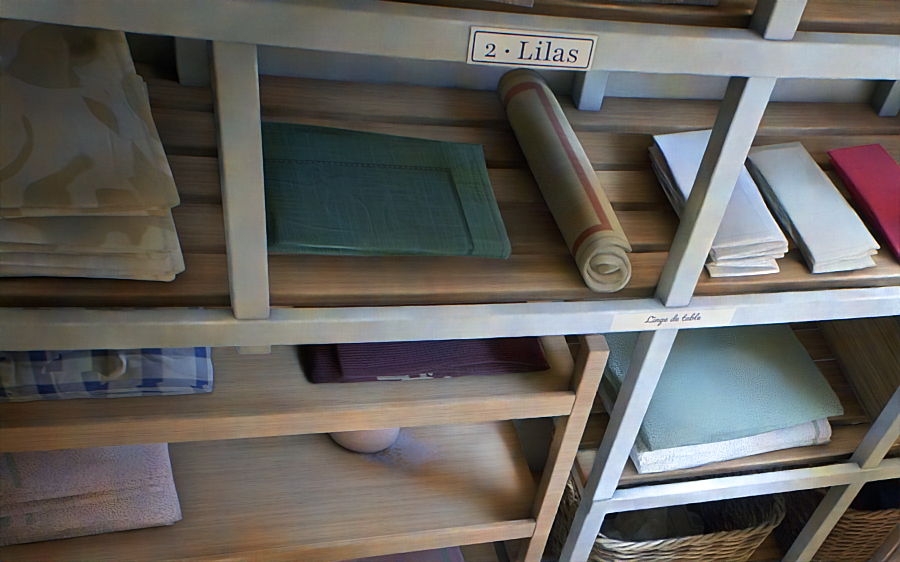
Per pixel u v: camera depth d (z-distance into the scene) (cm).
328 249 114.5
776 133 153.7
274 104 127.7
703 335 169.5
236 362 128.7
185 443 154.0
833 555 209.1
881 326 175.3
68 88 104.3
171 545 144.7
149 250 105.1
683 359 165.9
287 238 112.9
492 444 168.2
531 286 122.7
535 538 162.8
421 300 118.5
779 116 154.5
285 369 130.0
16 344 103.5
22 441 115.7
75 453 133.0
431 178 123.1
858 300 136.8
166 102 123.6
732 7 102.7
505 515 161.2
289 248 113.2
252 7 84.5
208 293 109.7
